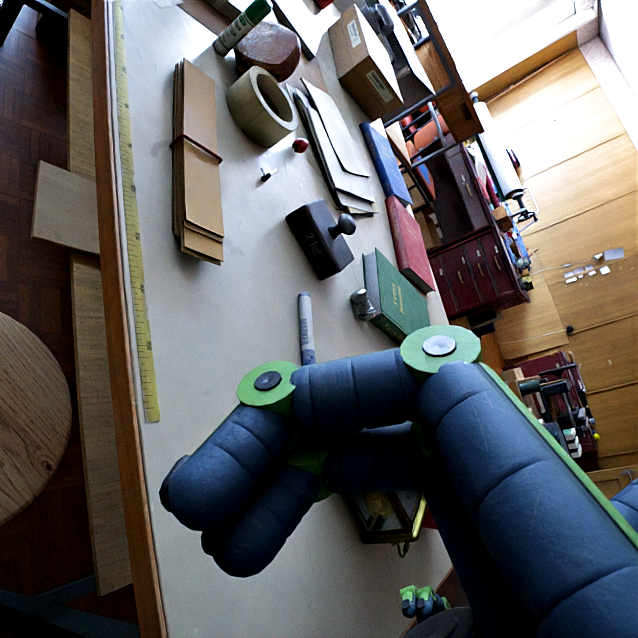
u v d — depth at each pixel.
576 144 5.399
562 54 5.554
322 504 0.418
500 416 0.061
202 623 0.272
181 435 0.313
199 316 0.370
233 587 0.302
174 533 0.280
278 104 0.589
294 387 0.082
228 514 0.070
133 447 0.282
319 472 0.086
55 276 1.019
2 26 1.022
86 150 0.964
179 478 0.069
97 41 0.398
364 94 1.054
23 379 0.501
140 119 0.391
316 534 0.396
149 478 0.280
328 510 0.423
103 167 0.353
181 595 0.268
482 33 4.829
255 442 0.076
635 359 4.815
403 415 0.079
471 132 2.519
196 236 0.375
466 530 0.068
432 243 3.381
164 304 0.342
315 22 0.967
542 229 5.585
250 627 0.300
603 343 5.037
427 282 0.927
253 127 0.536
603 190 5.169
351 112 1.000
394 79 1.114
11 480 0.452
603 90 5.235
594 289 5.149
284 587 0.341
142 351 0.310
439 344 0.080
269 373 0.087
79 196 0.892
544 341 5.431
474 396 0.066
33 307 0.949
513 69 5.682
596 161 5.240
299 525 0.381
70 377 0.968
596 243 5.176
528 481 0.051
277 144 0.612
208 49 0.543
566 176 5.450
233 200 0.473
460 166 3.266
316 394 0.080
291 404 0.081
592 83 5.322
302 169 0.654
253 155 0.544
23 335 0.516
